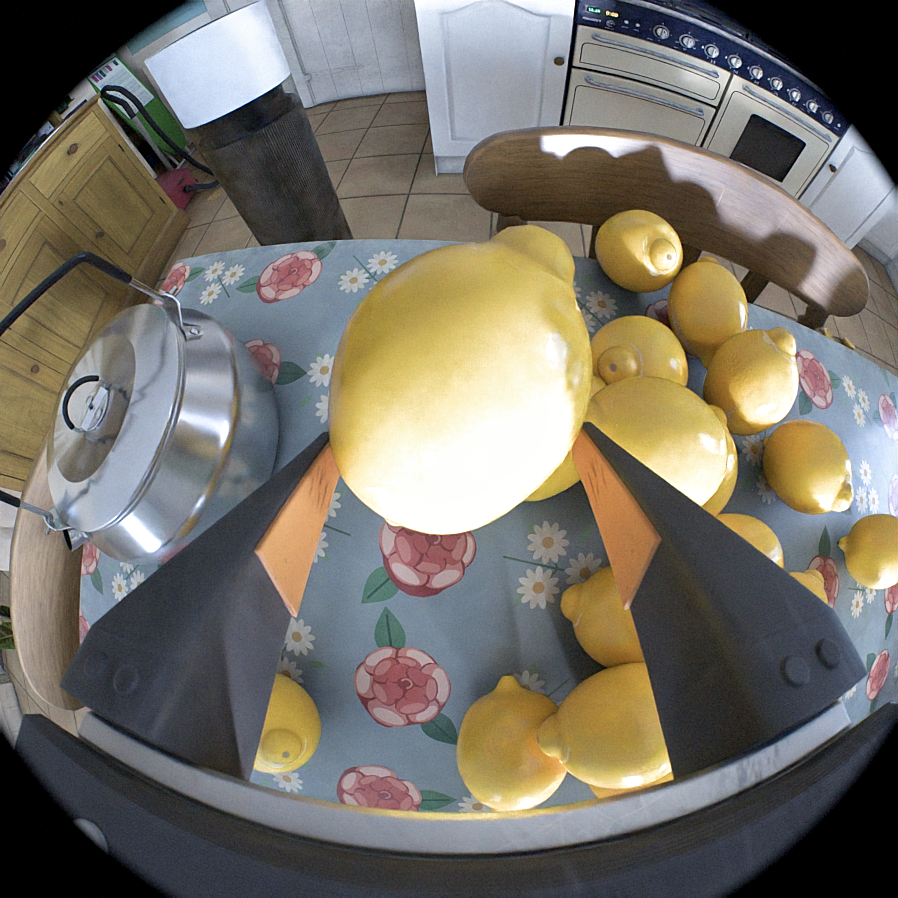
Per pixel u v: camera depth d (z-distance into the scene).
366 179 1.322
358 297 0.259
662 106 0.738
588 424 0.094
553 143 0.218
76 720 0.831
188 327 0.175
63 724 0.818
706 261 0.192
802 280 0.239
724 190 0.211
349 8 0.926
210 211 1.393
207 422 0.168
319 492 0.083
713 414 0.122
